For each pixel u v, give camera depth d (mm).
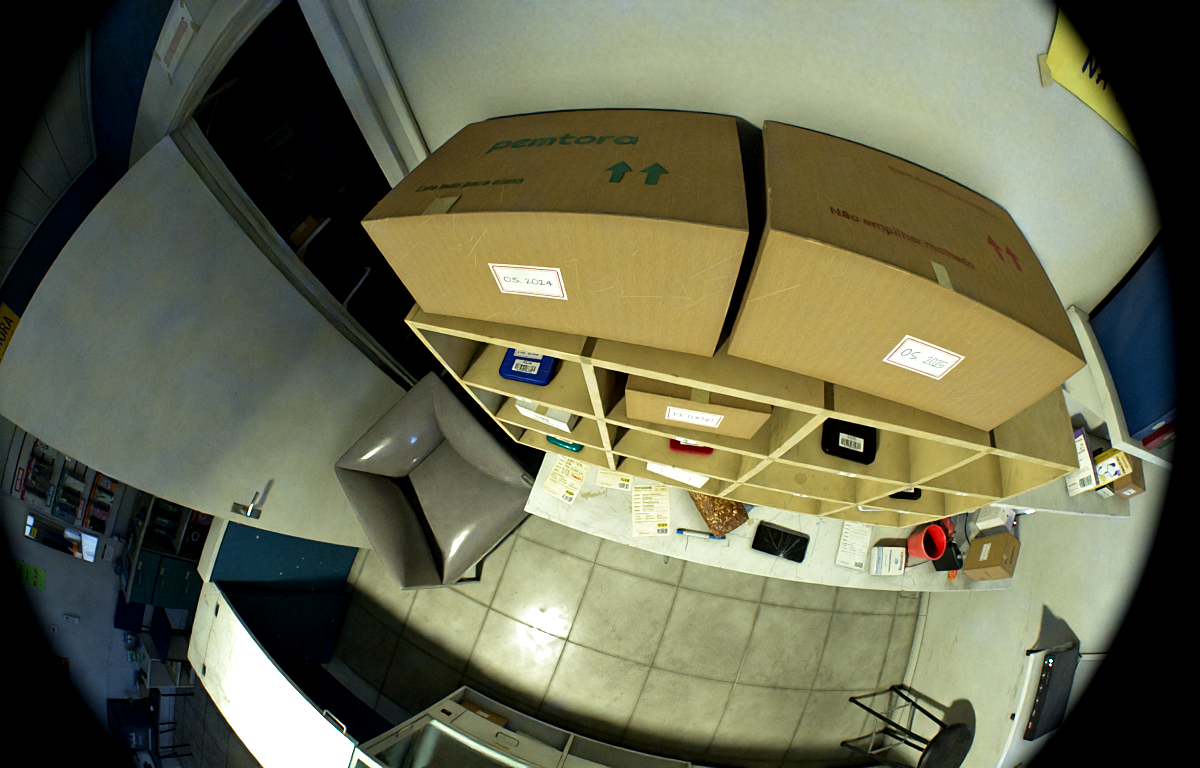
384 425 1369
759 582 1392
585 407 418
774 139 223
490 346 490
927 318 148
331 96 1971
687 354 278
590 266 226
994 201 171
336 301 1324
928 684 670
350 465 1304
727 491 532
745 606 1343
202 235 646
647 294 233
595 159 226
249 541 1028
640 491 919
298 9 1196
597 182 206
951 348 151
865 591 1208
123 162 547
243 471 917
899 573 604
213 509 772
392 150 409
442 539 1305
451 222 222
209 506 757
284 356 1075
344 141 2598
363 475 1301
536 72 283
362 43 261
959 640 656
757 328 231
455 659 1370
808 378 248
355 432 1509
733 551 788
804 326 208
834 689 967
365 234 2898
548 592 1539
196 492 709
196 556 1513
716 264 190
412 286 313
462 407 1349
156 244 496
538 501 946
